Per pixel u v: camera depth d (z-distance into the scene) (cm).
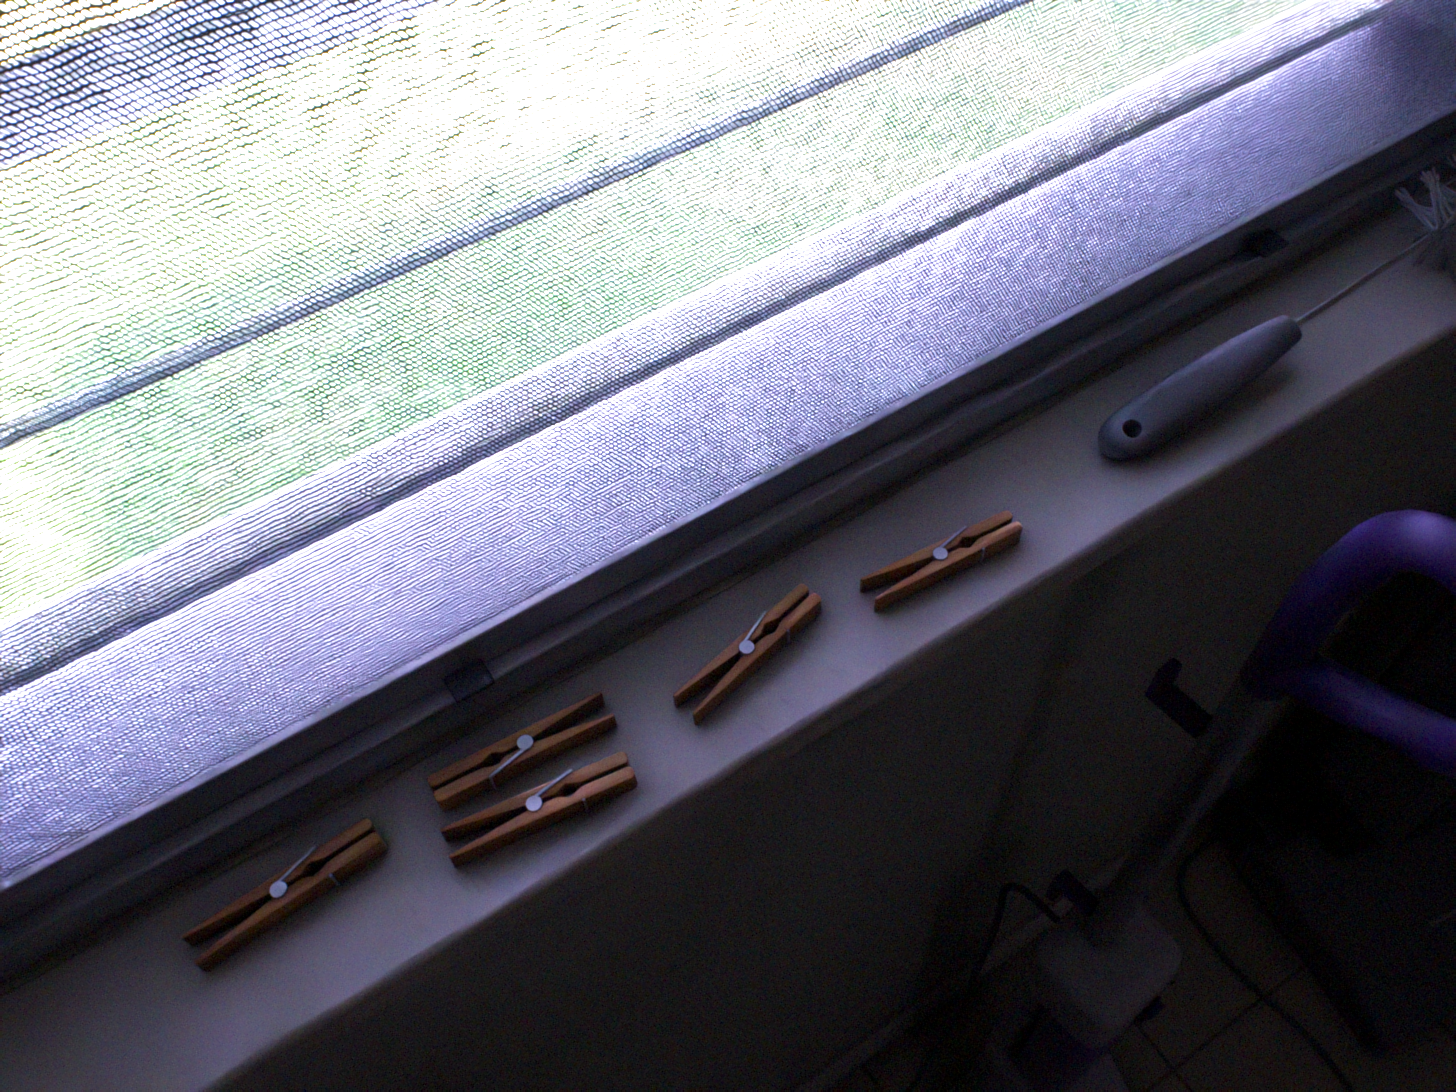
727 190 37.4
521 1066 79.6
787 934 93.4
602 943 72.1
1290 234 59.2
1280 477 82.9
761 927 88.2
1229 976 152.8
